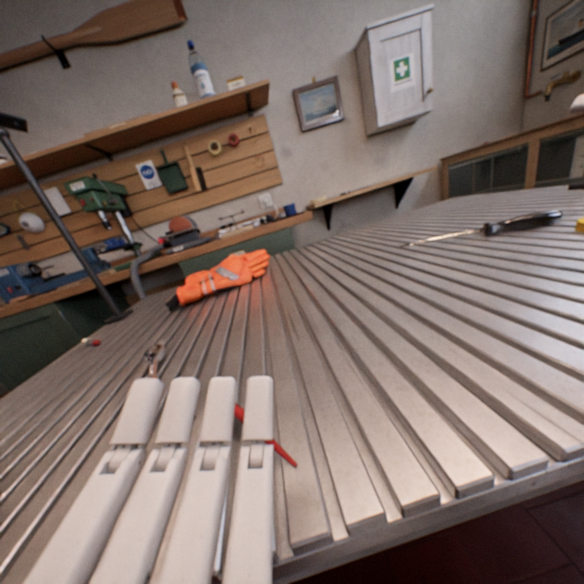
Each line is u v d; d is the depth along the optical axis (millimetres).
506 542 552
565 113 1268
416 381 194
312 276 558
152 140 1282
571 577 485
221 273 631
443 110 1398
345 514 124
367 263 499
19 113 1187
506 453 128
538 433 133
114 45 1136
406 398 176
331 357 246
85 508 79
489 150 1164
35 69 1135
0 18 1062
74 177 1295
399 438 151
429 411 162
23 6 1057
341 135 1385
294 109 1312
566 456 123
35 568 67
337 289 414
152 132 1196
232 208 1463
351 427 180
